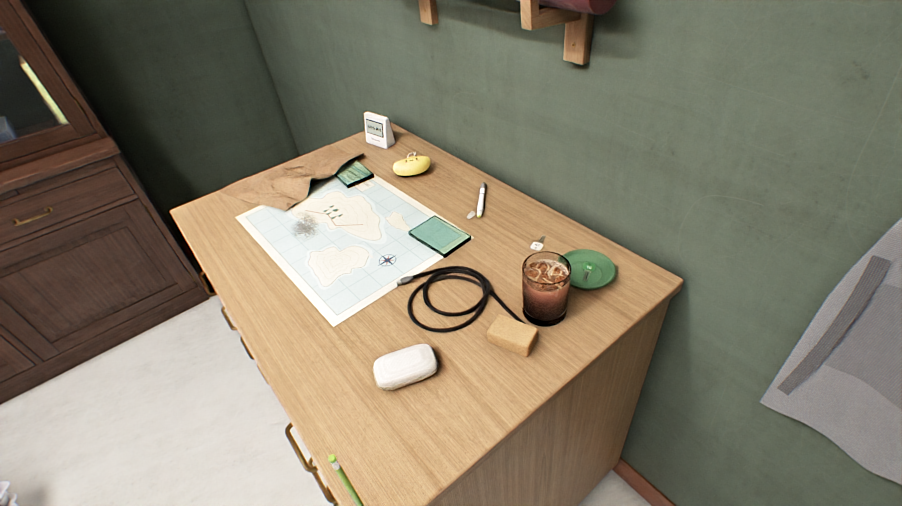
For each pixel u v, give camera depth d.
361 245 1.002
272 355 0.796
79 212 1.681
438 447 0.645
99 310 1.891
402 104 1.385
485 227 1.011
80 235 1.718
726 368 0.885
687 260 0.835
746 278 0.759
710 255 0.792
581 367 0.722
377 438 0.664
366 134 1.358
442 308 0.842
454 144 1.264
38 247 1.654
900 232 0.527
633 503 1.363
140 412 1.759
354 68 1.522
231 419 1.700
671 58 0.682
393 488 0.609
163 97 2.056
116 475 1.578
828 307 0.631
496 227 1.007
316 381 0.747
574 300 0.827
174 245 1.953
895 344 0.596
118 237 1.806
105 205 1.722
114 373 1.915
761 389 0.844
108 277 1.852
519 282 0.874
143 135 2.077
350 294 0.890
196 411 1.740
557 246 0.941
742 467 0.982
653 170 0.800
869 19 0.494
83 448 1.667
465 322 0.802
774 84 0.593
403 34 1.202
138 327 2.049
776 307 0.742
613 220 0.932
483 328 0.798
